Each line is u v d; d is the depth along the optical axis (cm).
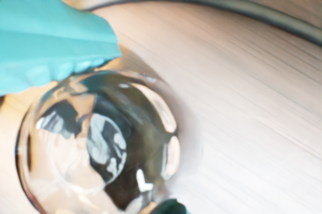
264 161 11.0
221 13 11.7
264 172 11.0
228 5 11.2
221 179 11.0
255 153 11.1
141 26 11.9
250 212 10.8
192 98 11.5
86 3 11.6
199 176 11.1
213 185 11.0
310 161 10.9
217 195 11.0
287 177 10.9
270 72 11.3
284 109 11.2
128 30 11.9
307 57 11.3
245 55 11.5
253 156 11.1
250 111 11.2
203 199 11.0
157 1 11.9
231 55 11.5
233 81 11.4
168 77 11.6
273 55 11.4
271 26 11.5
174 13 11.9
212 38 11.7
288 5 11.6
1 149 11.8
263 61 11.4
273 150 11.0
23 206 11.5
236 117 11.3
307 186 10.8
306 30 10.8
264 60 11.4
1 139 11.8
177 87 11.5
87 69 6.8
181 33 11.8
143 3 12.0
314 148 10.9
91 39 5.2
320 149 10.9
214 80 11.5
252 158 11.0
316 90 11.1
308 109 11.1
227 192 11.0
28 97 12.0
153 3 12.0
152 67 11.7
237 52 11.5
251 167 11.0
